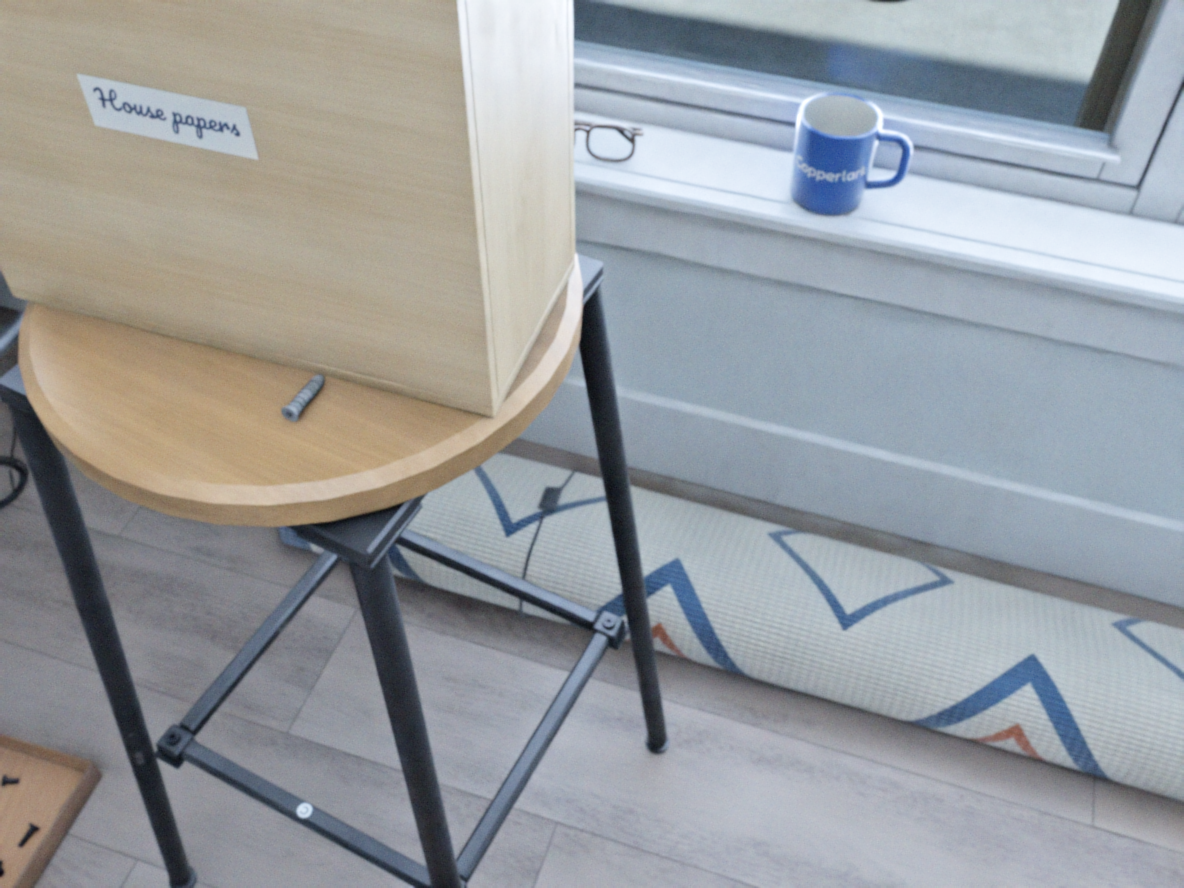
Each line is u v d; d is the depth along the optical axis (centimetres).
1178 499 132.2
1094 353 121.6
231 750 129.7
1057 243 116.0
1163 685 122.1
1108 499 135.6
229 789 126.6
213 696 103.5
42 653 138.0
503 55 50.9
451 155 50.4
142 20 50.6
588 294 75.6
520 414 63.9
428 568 138.4
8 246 65.6
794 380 138.2
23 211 62.9
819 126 119.1
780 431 143.5
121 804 125.4
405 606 142.6
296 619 141.3
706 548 134.5
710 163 125.0
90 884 119.6
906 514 146.6
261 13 48.2
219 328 64.7
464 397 62.1
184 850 115.6
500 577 112.2
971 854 122.0
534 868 120.9
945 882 120.0
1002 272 114.6
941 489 141.4
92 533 150.0
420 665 137.1
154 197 58.6
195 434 61.7
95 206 60.6
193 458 60.6
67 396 63.6
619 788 126.8
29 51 54.1
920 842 122.9
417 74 47.9
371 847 94.3
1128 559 139.6
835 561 135.5
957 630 126.7
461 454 61.8
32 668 136.6
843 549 138.3
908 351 129.4
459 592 139.8
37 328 67.2
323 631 140.2
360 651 138.3
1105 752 121.8
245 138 53.6
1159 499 133.1
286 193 55.4
